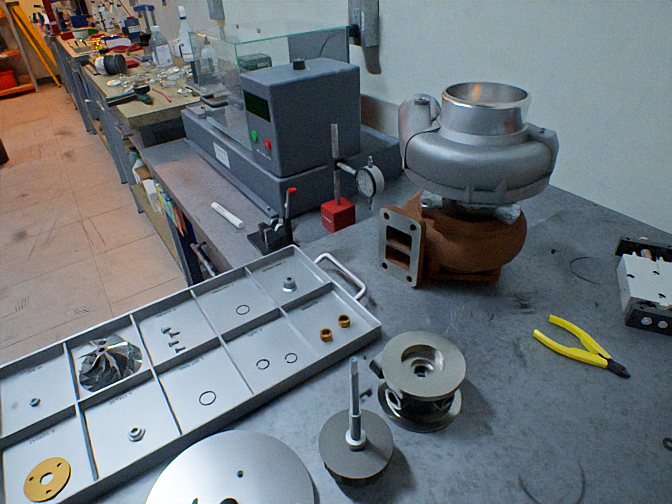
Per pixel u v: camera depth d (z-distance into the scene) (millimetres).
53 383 481
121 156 2431
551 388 448
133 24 2865
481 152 454
